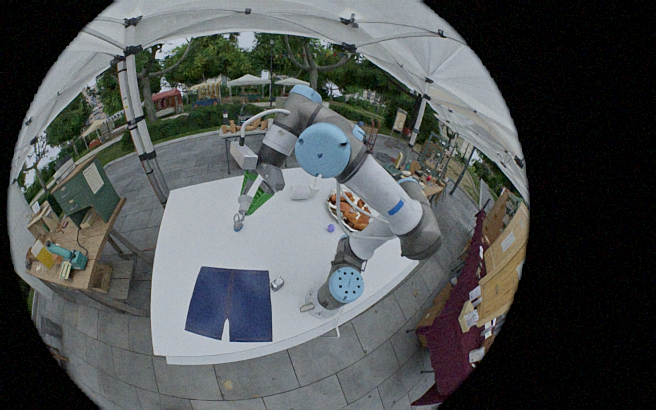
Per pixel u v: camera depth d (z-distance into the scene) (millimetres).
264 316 408
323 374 653
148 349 670
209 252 580
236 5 296
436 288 952
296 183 938
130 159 3778
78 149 11354
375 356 669
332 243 615
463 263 890
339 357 744
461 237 1404
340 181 178
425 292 972
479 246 503
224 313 409
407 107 5656
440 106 954
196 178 2538
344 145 143
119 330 689
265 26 470
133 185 2492
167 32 306
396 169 1251
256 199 315
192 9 228
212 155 3268
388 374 482
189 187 910
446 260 1178
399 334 749
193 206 778
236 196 839
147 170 914
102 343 475
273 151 267
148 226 1703
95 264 431
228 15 340
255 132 2188
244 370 708
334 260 377
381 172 149
